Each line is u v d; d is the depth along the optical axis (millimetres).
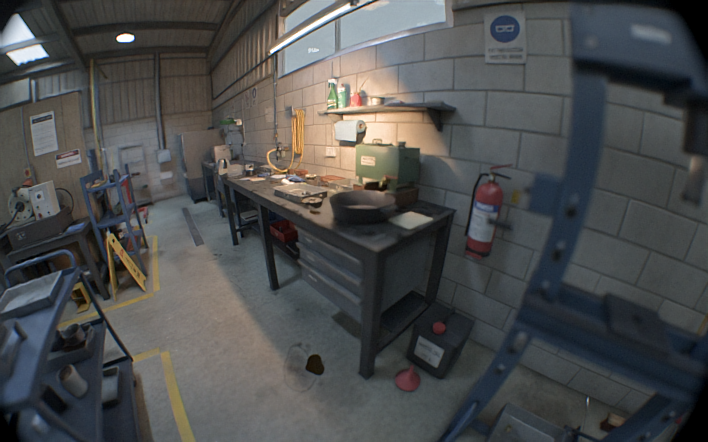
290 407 1035
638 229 598
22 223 948
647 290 572
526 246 1072
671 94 185
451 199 1364
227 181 2314
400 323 1401
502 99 972
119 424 605
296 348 1436
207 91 4863
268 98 2753
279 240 2512
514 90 912
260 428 899
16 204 878
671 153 413
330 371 1277
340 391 1147
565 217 433
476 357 1298
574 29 277
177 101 4537
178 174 5118
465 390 1086
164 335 1377
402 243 1030
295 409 1026
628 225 637
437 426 908
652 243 546
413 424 937
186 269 2243
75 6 1339
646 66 177
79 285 1401
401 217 1196
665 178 459
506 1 728
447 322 1221
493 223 618
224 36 3630
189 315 1619
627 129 556
